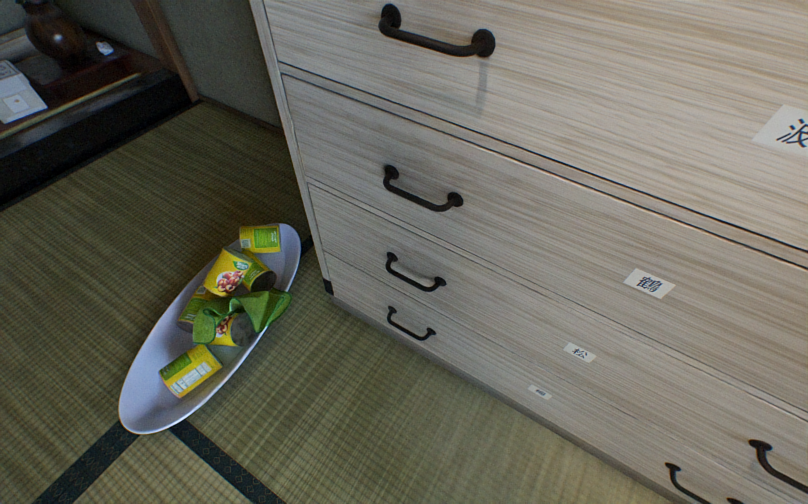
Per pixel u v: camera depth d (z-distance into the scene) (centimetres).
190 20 125.7
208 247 108.0
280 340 91.1
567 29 27.8
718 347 40.3
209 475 73.4
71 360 86.8
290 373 86.2
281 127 139.7
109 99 132.7
